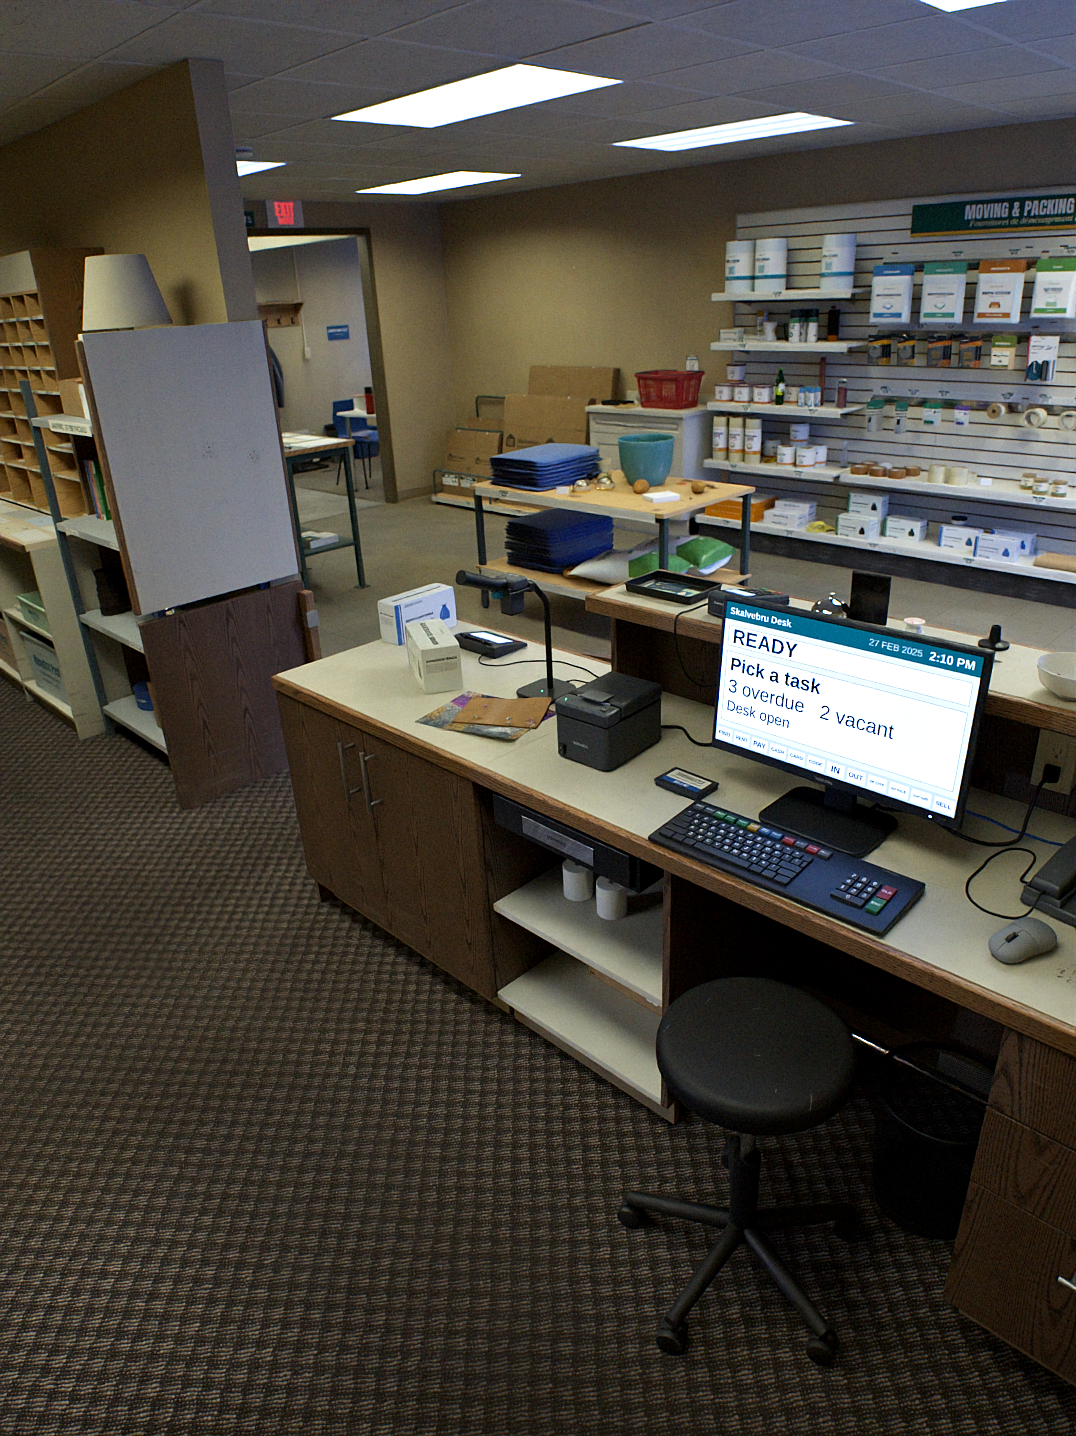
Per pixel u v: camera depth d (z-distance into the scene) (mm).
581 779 1973
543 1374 1598
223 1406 1567
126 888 3038
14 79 2929
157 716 3820
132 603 3169
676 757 2043
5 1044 2398
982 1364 1567
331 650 5012
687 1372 1589
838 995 2288
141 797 3604
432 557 6673
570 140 4933
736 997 1639
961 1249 1513
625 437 5047
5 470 4803
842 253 5466
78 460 3802
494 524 7520
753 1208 1697
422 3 2470
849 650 1609
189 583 3279
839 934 1477
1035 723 1526
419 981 2563
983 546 5296
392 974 2595
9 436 4445
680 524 6780
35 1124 2152
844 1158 1974
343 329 10624
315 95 3516
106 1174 2018
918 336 5515
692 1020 1593
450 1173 1991
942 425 5611
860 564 5893
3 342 4075
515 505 7770
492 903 2233
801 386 6053
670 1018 1601
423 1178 1982
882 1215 1844
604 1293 1729
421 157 5267
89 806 3556
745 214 6043
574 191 6945
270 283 9875
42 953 2742
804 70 3487
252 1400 1575
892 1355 1593
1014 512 5481
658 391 6815
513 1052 2306
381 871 2524
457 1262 1801
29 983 2619
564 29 2813
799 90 3863
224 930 2811
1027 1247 1417
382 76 3279
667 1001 1876
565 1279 1759
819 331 5960
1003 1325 1500
